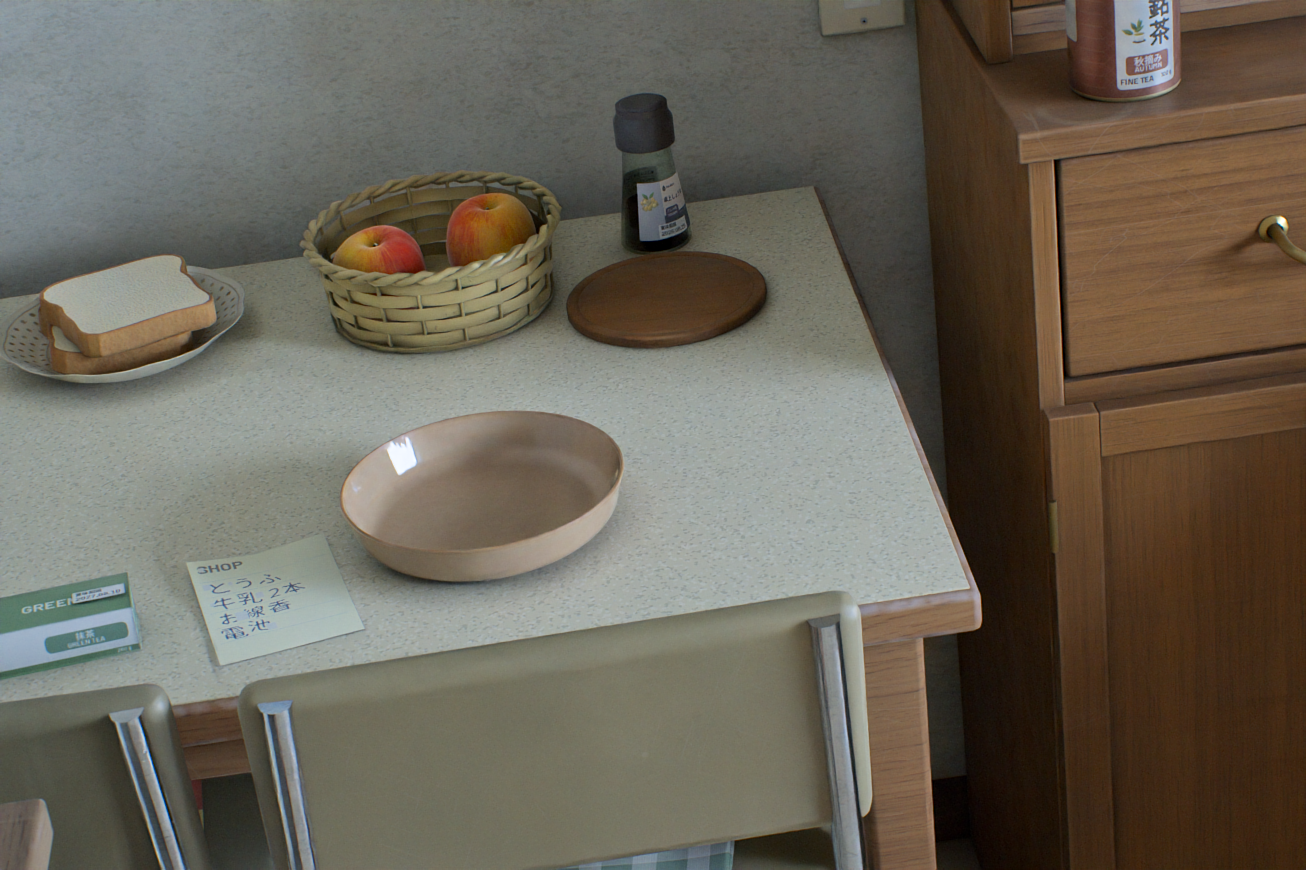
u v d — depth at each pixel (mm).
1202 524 2118
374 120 2415
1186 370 2074
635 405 2104
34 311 2316
